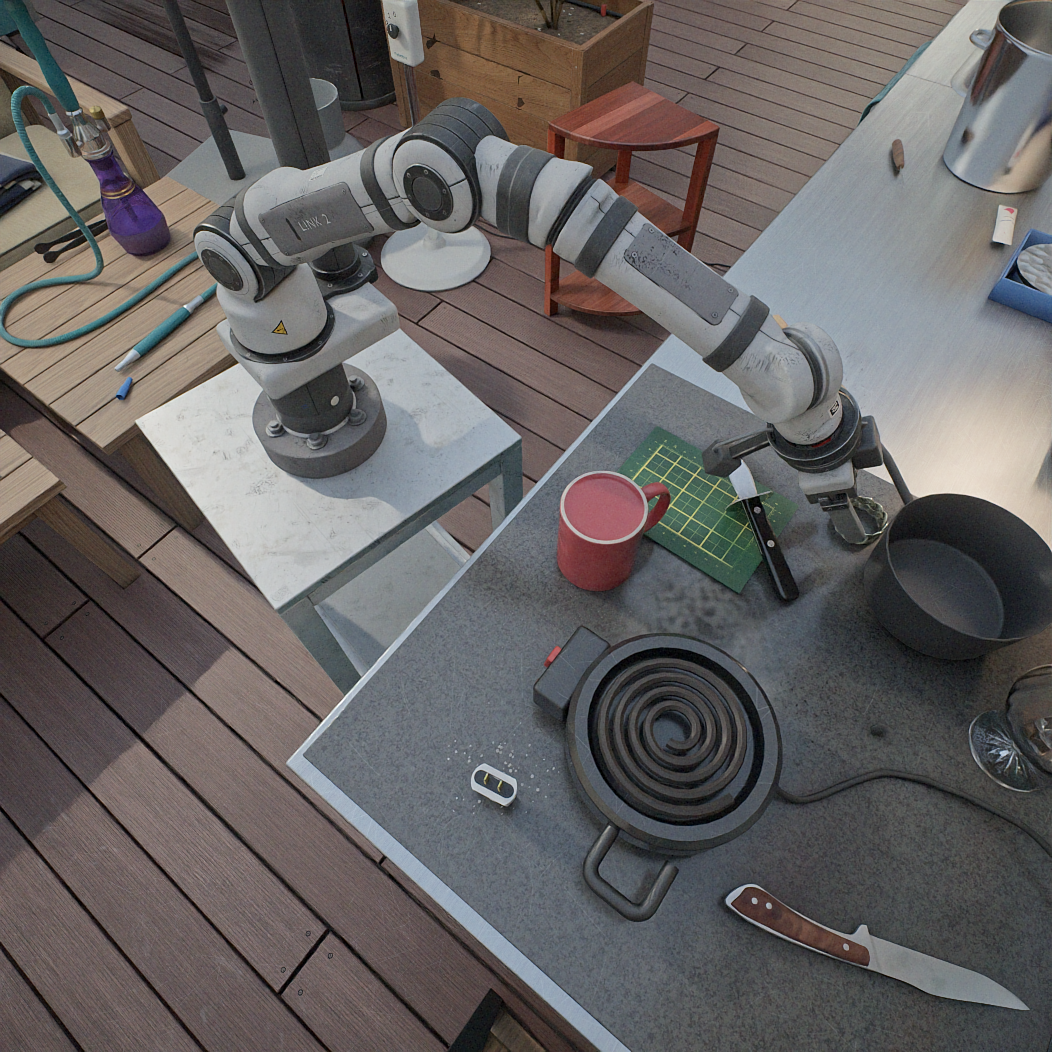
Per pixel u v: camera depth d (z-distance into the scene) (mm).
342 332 761
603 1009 496
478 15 2186
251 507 859
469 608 665
